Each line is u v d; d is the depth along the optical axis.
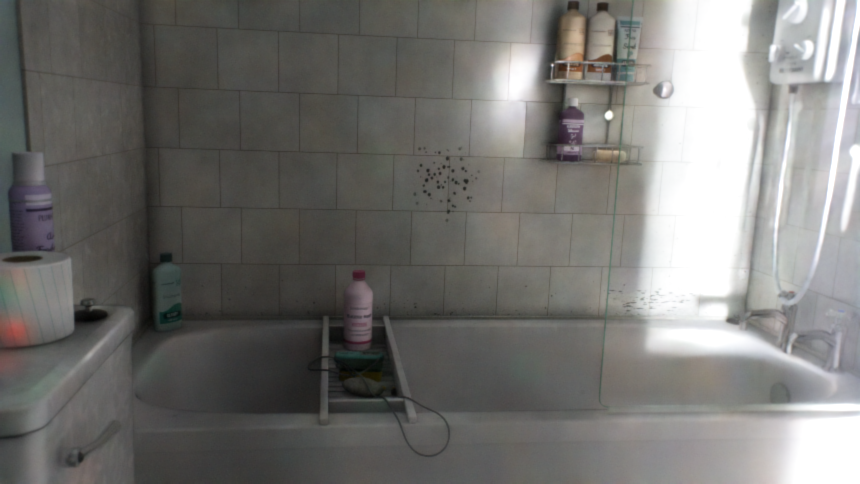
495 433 1.351
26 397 0.740
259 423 1.311
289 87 1.860
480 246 1.999
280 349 1.904
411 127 1.916
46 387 0.768
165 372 1.706
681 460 1.422
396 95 1.896
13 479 0.738
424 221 1.967
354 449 1.335
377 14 1.854
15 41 1.101
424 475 1.361
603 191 2.014
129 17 1.688
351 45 1.860
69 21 1.305
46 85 1.201
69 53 1.305
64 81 1.281
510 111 1.941
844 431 1.441
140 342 1.737
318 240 1.941
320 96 1.873
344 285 1.972
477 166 1.957
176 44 1.808
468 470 1.371
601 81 1.835
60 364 0.833
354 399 1.403
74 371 0.830
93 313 1.009
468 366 1.986
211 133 1.857
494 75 1.918
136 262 1.764
